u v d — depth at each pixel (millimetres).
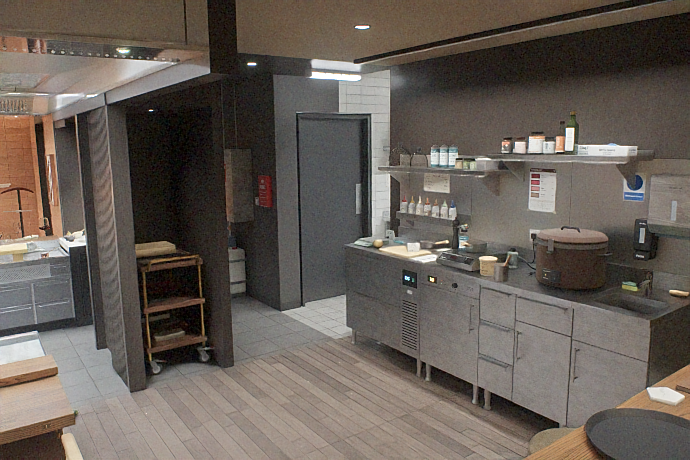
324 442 3226
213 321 4420
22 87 4163
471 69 4159
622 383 2765
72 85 4464
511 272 3608
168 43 1997
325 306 5931
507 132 3948
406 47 3956
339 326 5278
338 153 6067
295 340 4917
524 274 3549
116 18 1882
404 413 3560
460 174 4009
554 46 3567
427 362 3978
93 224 4588
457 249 3924
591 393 2915
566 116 3551
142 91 2873
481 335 3523
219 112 4041
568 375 3022
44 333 5165
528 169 3833
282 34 3419
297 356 4547
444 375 4132
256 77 5615
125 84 3129
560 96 3571
